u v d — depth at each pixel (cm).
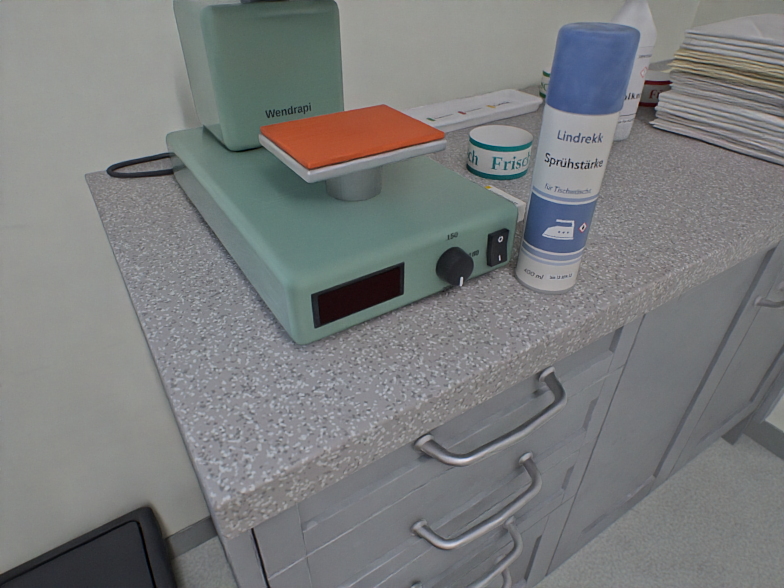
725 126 73.1
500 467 61.3
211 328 41.8
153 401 92.1
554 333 41.5
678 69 75.3
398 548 56.3
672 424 96.4
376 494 46.6
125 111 66.8
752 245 56.7
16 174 63.8
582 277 48.0
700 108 75.0
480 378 38.4
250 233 39.9
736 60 69.2
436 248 40.4
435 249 40.4
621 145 76.3
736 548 118.5
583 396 62.5
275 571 43.6
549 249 43.2
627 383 68.8
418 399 35.7
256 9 46.9
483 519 64.7
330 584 52.2
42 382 79.0
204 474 30.8
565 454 69.5
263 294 41.1
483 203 43.8
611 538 120.2
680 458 111.9
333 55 52.8
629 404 73.8
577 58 34.8
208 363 38.5
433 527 58.3
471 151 66.5
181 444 100.8
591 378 61.0
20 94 60.1
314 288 35.5
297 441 32.8
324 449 32.3
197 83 53.6
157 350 39.6
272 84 50.9
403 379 37.2
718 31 71.0
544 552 88.7
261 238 39.0
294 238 38.9
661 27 117.7
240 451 32.1
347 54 79.6
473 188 46.3
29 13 57.0
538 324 42.4
